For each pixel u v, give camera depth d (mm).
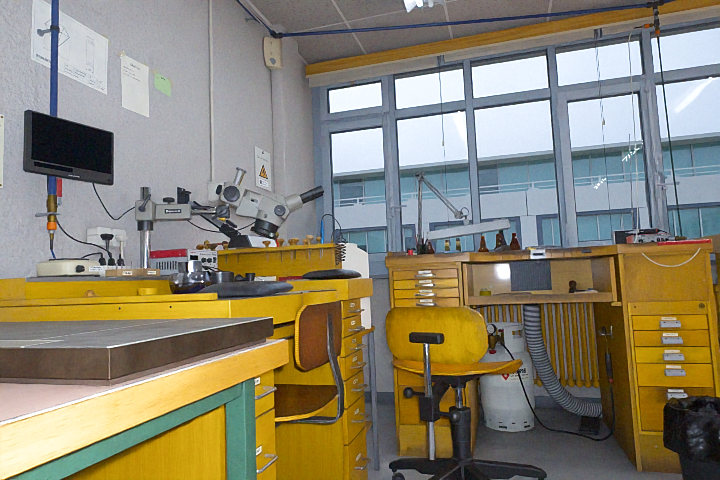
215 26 2489
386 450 2452
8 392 522
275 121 3048
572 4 3009
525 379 2694
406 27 2947
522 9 3043
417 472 2159
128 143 1844
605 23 2982
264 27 2885
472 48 3203
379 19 3092
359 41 3366
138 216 1737
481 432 2673
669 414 1859
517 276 2779
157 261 1831
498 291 2749
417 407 2362
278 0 2840
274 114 3054
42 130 1404
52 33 1481
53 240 1508
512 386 2673
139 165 1893
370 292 1872
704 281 2053
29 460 411
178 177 2121
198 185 2259
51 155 1421
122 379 551
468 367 1858
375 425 2215
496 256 2415
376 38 3334
